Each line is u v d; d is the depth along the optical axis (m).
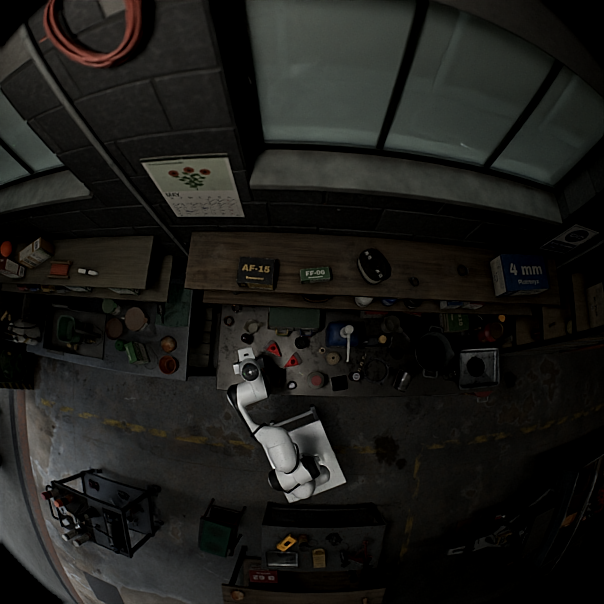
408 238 1.352
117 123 0.678
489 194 0.979
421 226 1.225
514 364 2.729
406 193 0.976
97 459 2.559
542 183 0.959
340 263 1.334
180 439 2.632
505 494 2.413
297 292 1.310
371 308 1.577
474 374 1.855
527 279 1.199
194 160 0.869
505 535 1.834
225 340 1.950
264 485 2.541
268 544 1.956
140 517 2.172
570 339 1.357
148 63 0.501
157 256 1.680
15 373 2.410
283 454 1.179
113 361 1.950
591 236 1.008
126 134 0.729
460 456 2.552
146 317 1.970
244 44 0.588
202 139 0.783
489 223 1.120
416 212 1.125
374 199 1.062
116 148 0.784
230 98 0.643
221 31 0.480
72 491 1.752
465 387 1.831
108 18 0.347
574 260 1.323
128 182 0.940
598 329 1.105
